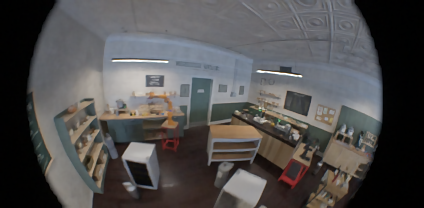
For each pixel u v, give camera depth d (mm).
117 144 2386
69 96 797
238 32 2156
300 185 1336
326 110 2137
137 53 2675
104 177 1196
